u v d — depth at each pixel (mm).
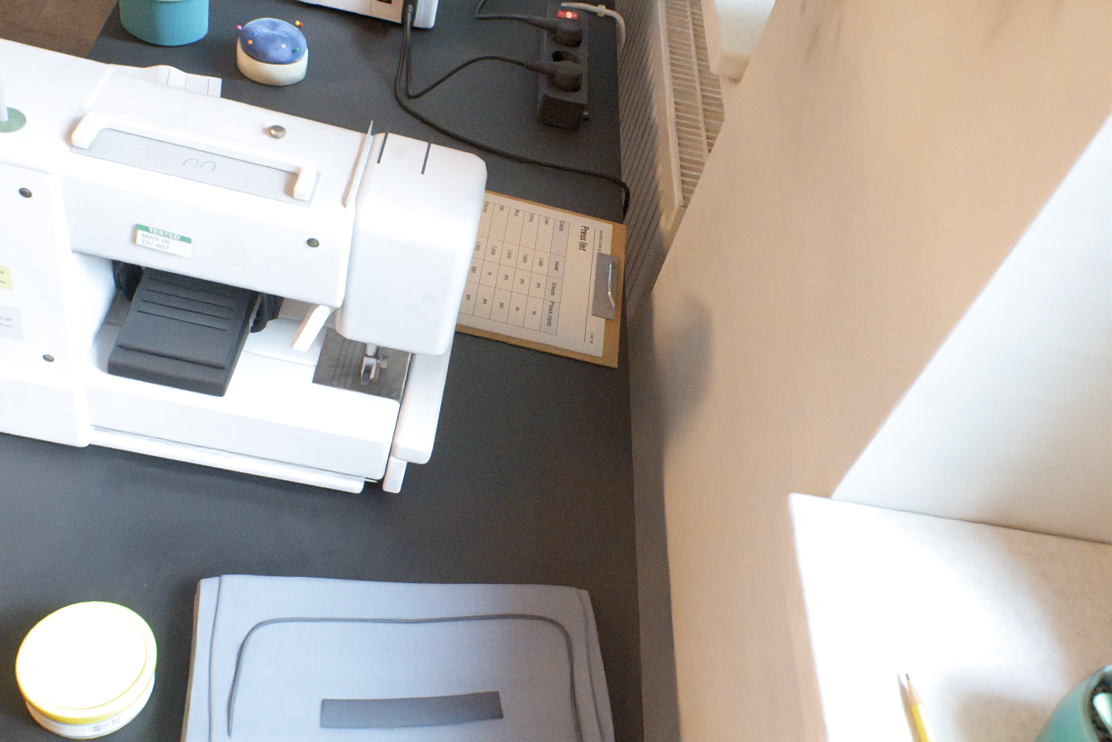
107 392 823
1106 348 586
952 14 637
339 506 901
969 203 580
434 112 1291
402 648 799
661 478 1059
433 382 899
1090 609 674
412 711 766
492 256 1144
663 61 1493
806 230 800
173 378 820
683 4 1602
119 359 814
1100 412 624
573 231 1206
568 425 1023
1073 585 683
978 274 559
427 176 754
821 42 840
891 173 678
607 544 945
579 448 1008
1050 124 520
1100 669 563
